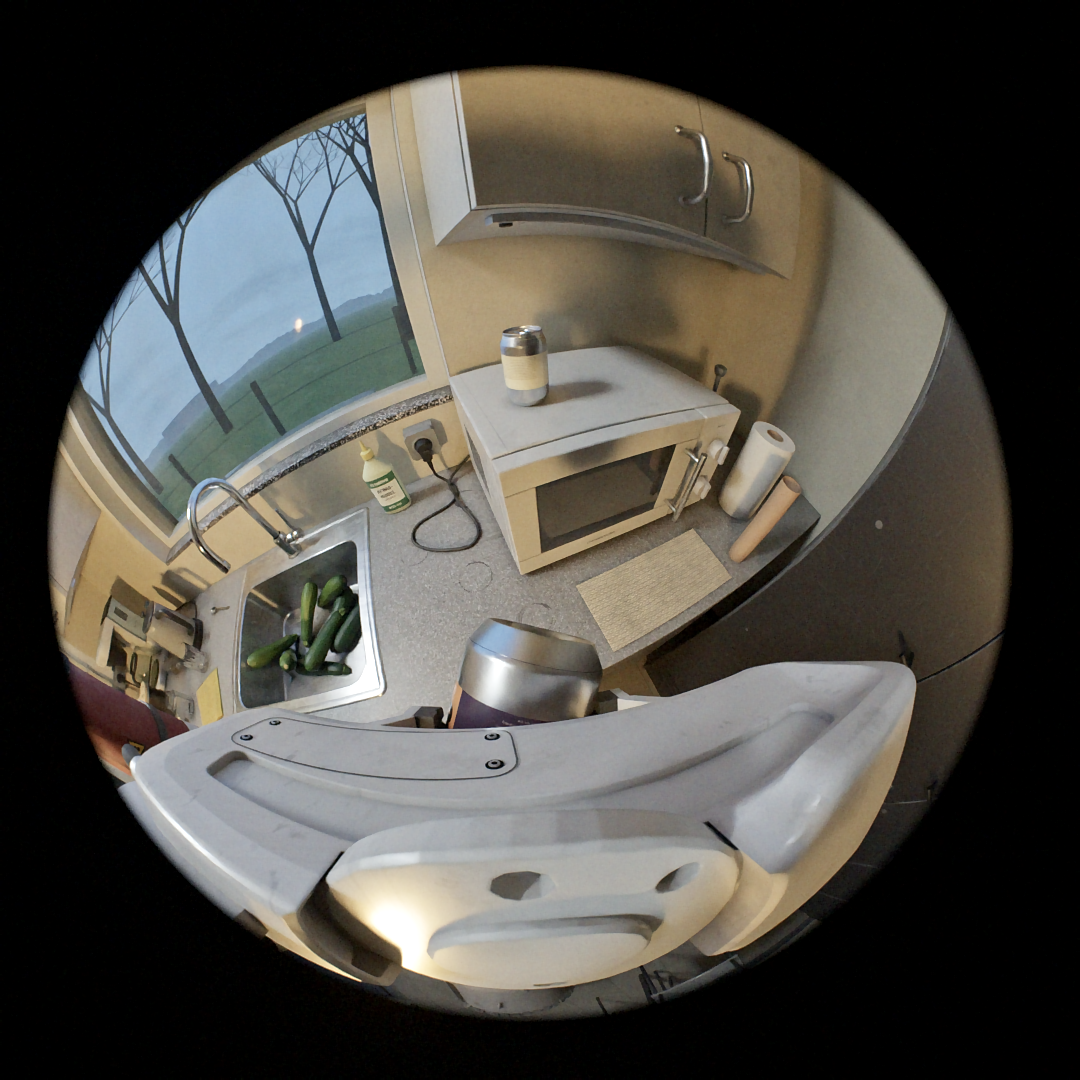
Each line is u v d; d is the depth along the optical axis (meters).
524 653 0.098
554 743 0.058
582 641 0.134
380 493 0.596
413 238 0.306
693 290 0.500
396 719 0.091
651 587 0.494
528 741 0.061
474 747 0.058
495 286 0.412
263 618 0.595
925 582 0.098
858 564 0.213
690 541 0.542
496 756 0.053
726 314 0.565
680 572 0.504
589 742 0.057
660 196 0.123
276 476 0.509
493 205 0.127
